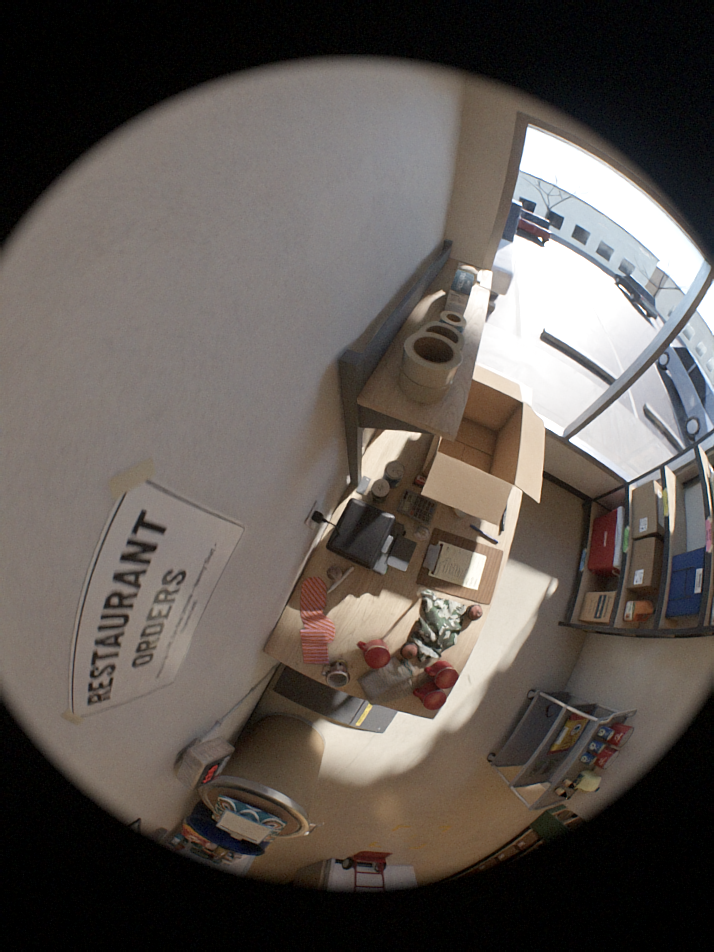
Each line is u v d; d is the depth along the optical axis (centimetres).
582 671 107.7
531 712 100.3
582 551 161.5
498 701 120.2
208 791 35.6
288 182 12.0
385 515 79.3
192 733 34.6
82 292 5.5
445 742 109.1
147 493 16.8
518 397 86.7
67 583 9.3
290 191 13.0
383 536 77.2
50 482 7.8
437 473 76.9
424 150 21.4
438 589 84.0
